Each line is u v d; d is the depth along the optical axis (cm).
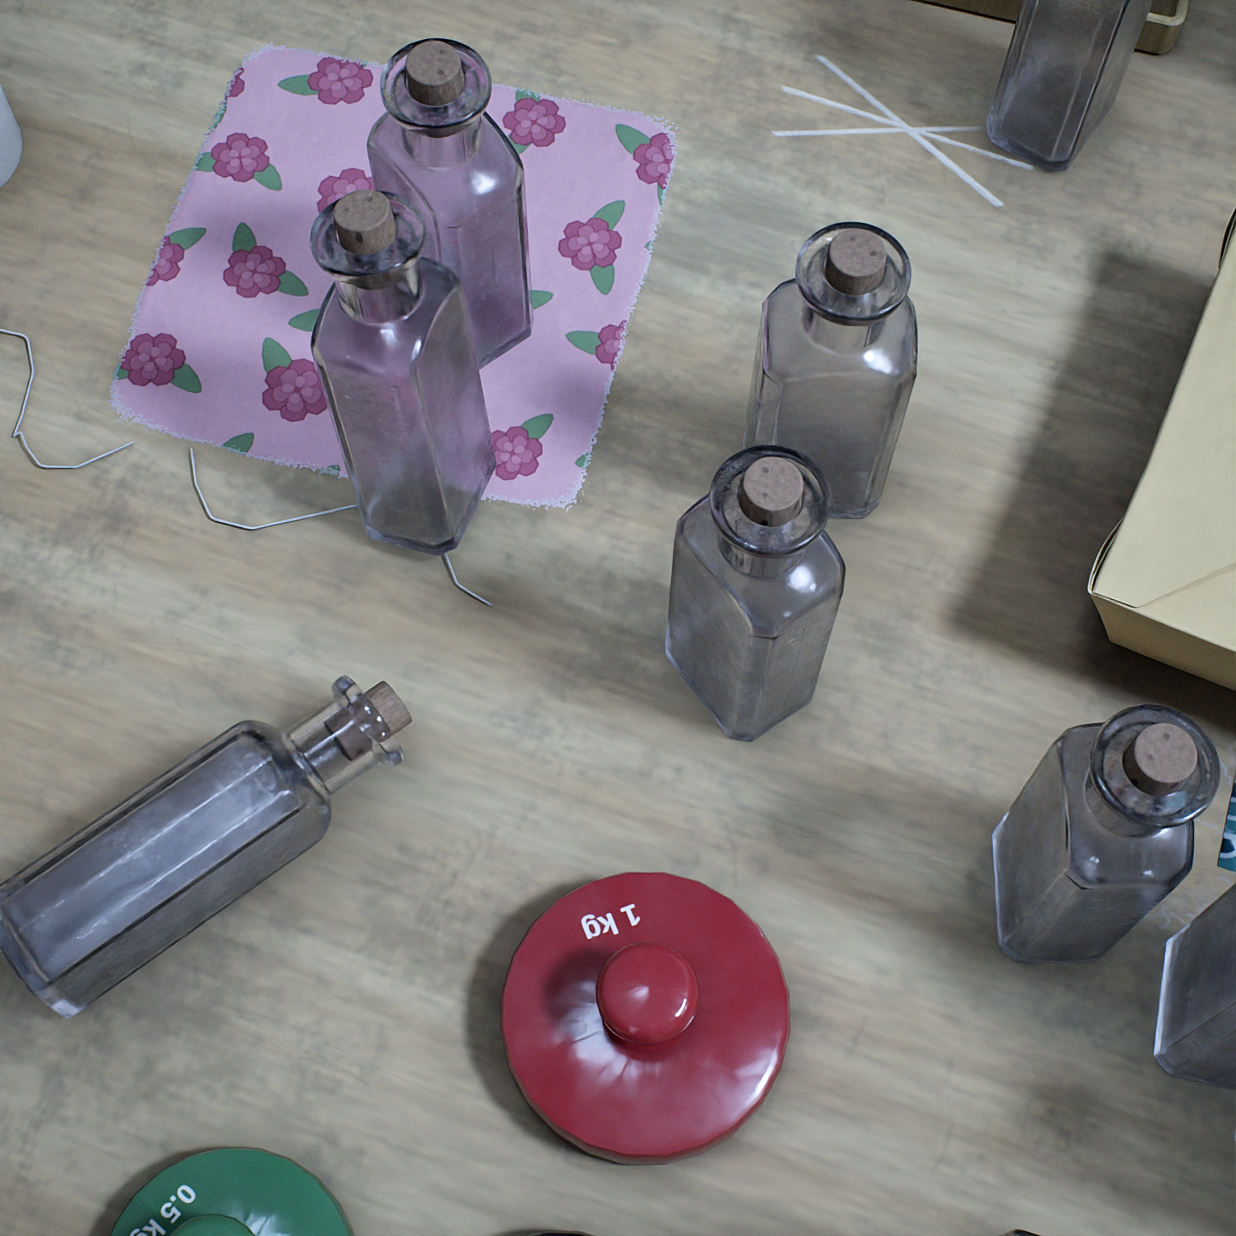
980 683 66.5
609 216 73.5
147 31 76.6
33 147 74.4
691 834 64.3
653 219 73.5
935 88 76.1
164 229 73.1
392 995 62.1
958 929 63.2
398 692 66.0
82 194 73.6
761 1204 59.7
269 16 77.0
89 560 67.8
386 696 62.5
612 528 68.5
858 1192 59.9
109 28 76.6
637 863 63.9
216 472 69.2
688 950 60.5
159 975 62.2
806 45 76.8
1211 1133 60.8
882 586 67.8
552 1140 60.4
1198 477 62.6
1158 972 62.7
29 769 64.8
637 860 63.9
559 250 72.9
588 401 70.4
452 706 65.9
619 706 66.0
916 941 63.0
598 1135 58.3
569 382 70.7
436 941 62.7
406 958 62.5
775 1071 59.2
